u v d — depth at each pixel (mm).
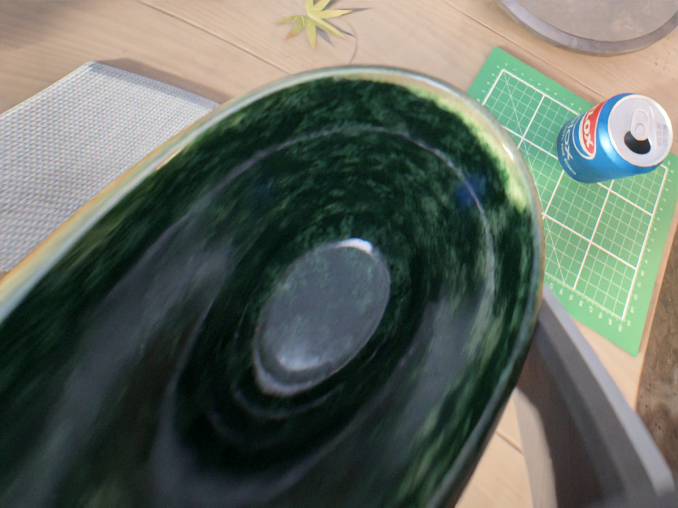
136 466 117
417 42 467
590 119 392
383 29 462
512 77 481
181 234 112
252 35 424
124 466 114
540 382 99
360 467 111
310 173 146
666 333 1205
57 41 391
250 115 109
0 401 89
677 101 536
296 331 163
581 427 83
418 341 146
